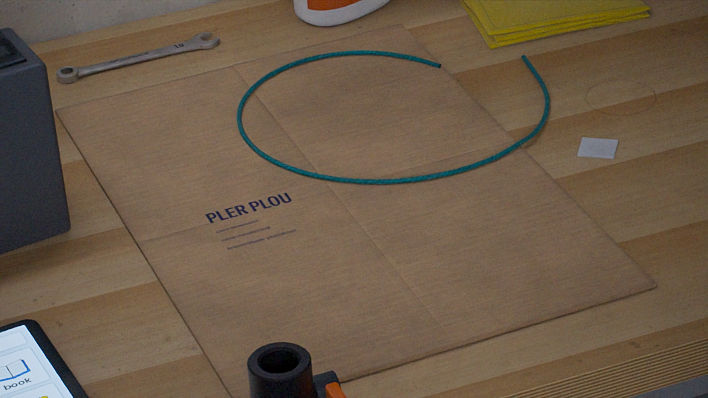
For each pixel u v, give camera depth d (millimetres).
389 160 1550
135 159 1571
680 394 1422
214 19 1763
